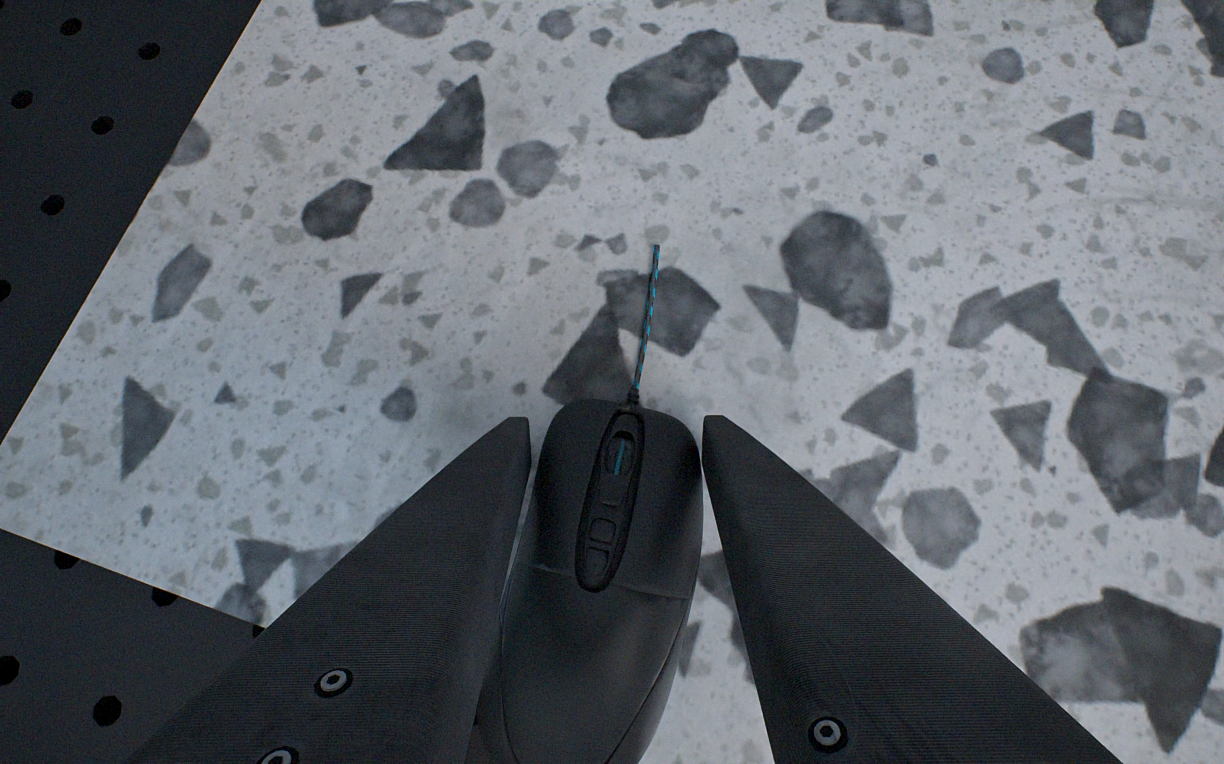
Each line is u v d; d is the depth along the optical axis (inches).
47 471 5.92
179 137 6.91
